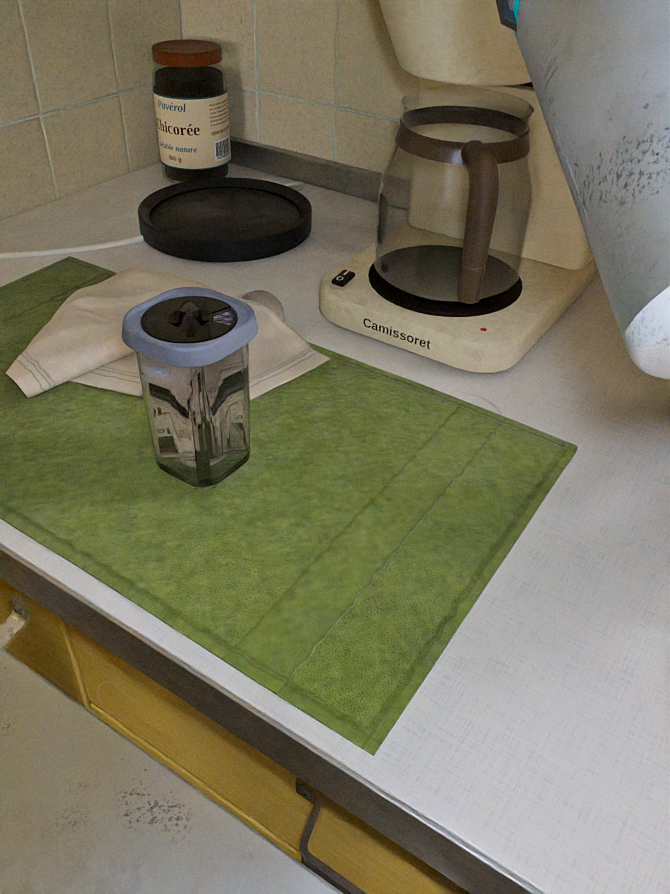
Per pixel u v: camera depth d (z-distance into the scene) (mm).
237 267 730
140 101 902
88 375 569
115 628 400
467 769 340
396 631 396
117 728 547
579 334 647
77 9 791
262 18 848
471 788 333
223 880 269
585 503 480
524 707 365
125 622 399
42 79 787
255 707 362
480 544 447
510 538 451
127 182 899
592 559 443
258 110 914
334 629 396
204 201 816
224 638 390
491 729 356
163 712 481
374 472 495
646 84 185
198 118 846
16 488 474
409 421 539
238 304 442
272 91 889
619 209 196
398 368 598
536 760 344
